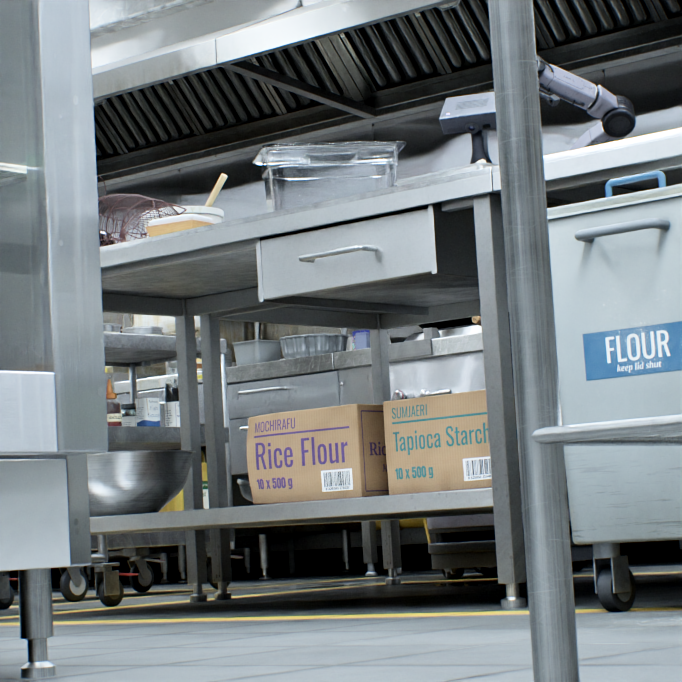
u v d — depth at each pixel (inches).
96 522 166.01
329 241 149.66
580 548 227.11
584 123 292.70
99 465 171.61
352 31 307.13
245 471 283.91
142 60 299.16
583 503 122.30
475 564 223.62
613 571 122.69
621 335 120.77
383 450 155.00
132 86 300.38
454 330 268.87
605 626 107.47
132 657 103.90
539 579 40.89
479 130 233.10
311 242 150.86
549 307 41.61
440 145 310.41
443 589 190.90
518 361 41.51
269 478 158.38
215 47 288.93
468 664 83.73
